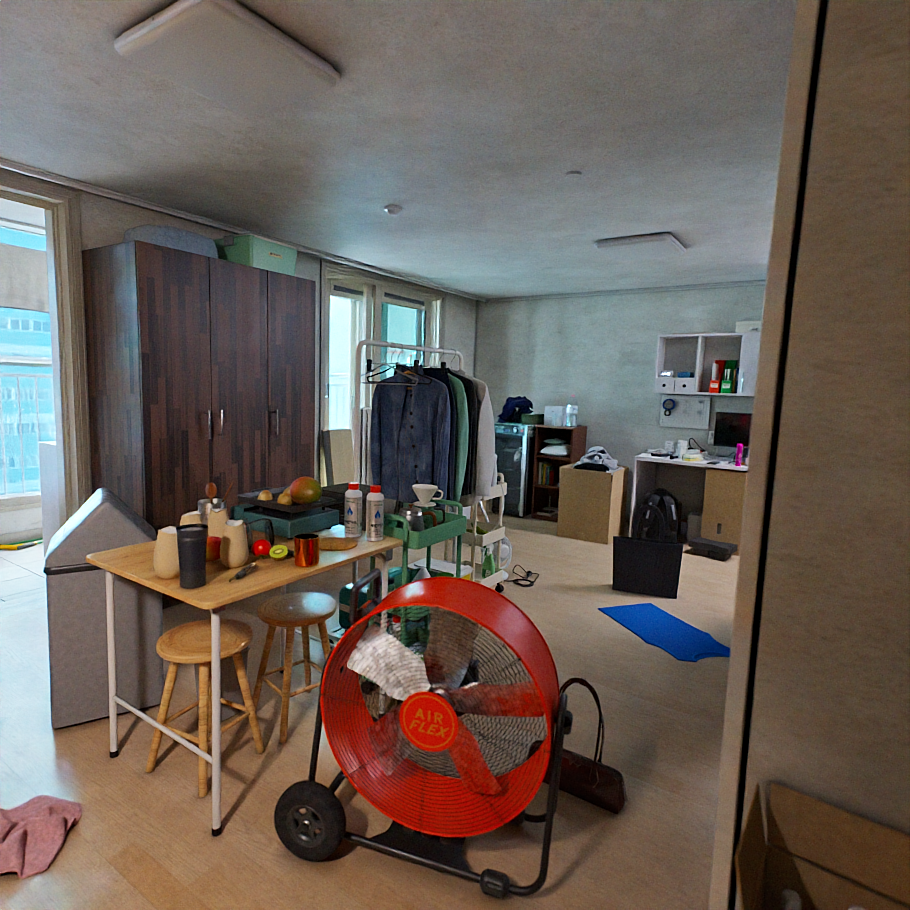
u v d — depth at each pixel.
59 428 3.433
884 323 1.031
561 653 2.906
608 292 5.835
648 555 3.770
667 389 5.355
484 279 5.437
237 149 2.576
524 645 1.529
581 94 1.994
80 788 1.866
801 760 1.158
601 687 2.590
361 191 3.068
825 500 1.100
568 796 1.895
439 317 6.158
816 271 1.081
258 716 2.280
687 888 1.569
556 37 1.680
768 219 3.334
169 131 2.420
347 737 1.721
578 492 5.081
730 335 5.070
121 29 1.729
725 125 2.193
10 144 2.644
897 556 1.046
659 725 2.315
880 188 1.021
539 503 5.998
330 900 1.492
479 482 3.117
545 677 1.542
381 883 1.546
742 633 1.202
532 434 5.848
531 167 2.656
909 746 1.060
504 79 1.913
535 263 4.671
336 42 1.743
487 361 6.698
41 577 3.745
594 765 1.865
